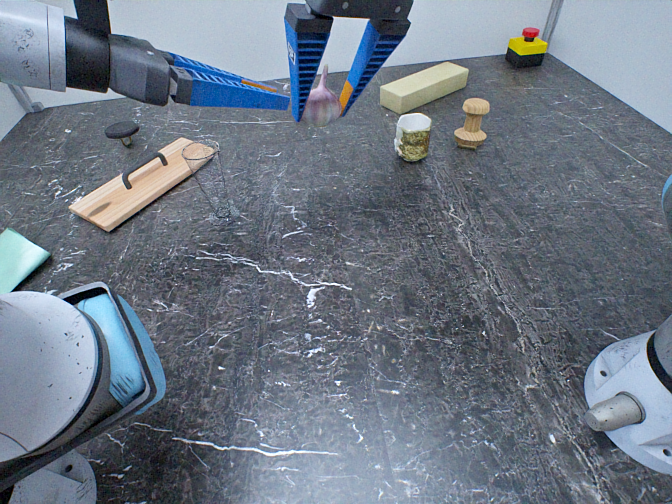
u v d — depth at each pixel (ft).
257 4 2.809
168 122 2.774
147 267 1.762
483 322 1.465
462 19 3.104
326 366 1.372
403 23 1.256
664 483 1.062
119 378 0.761
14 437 0.591
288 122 2.672
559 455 1.130
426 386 1.301
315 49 1.170
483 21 3.139
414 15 3.028
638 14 2.422
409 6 1.180
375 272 1.670
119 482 1.139
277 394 1.309
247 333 1.486
